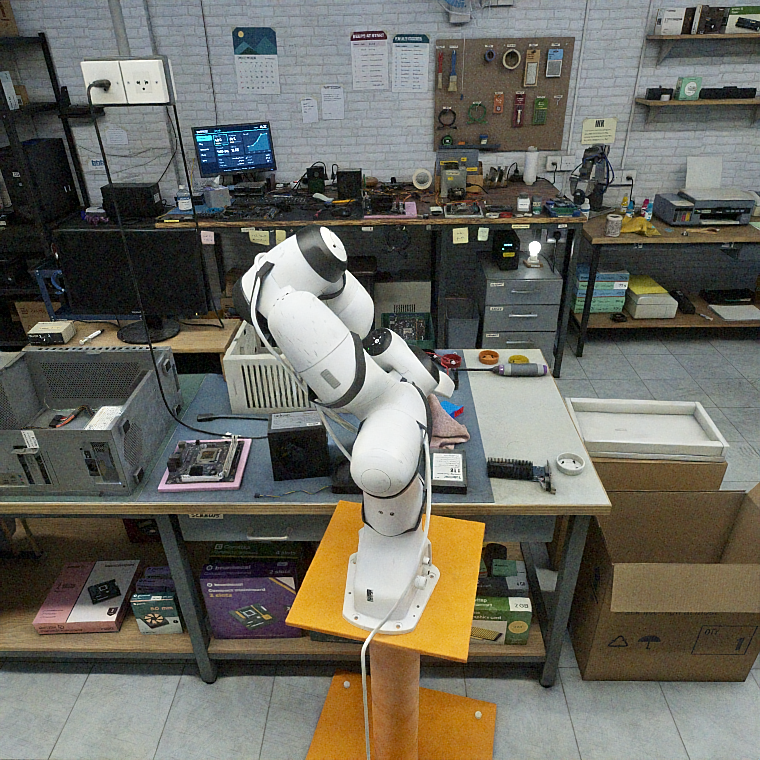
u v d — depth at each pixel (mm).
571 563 1527
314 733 1690
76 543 2135
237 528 1480
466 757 1625
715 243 3255
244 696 1802
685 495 1804
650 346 3734
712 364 3520
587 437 1926
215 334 1923
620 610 1586
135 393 1478
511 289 3164
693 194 3369
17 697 1812
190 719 1744
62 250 1793
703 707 1744
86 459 1388
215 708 1771
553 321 3254
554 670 1759
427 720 1715
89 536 2164
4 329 3861
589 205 3452
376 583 1069
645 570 1557
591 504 1388
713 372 3438
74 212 3689
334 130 3584
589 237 3276
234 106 3529
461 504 1396
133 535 2109
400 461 915
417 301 3798
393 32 3314
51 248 3124
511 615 1680
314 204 3260
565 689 1801
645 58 3350
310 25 3306
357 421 1699
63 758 1655
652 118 3440
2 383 1605
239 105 3525
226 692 1814
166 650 1760
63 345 1875
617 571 1560
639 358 3601
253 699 1793
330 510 1412
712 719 1713
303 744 1676
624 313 3698
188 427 1667
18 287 3548
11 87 3135
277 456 1461
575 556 1513
